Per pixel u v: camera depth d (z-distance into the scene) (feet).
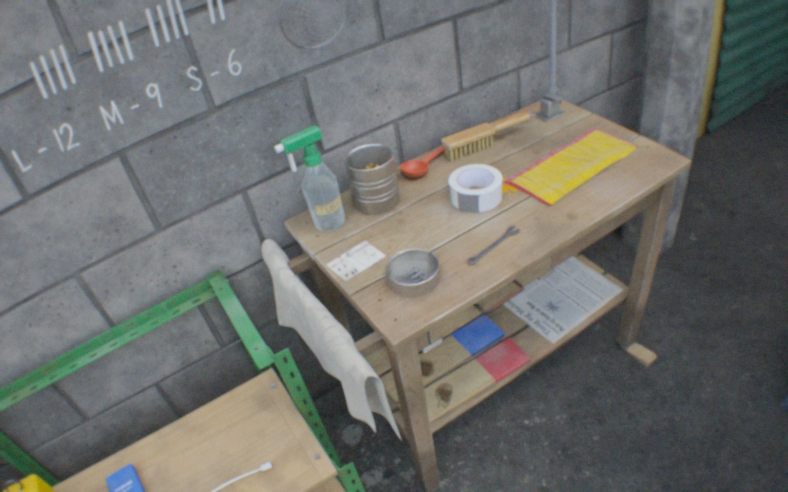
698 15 4.240
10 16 2.493
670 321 5.510
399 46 3.895
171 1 2.935
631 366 5.220
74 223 3.352
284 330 4.870
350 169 3.760
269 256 3.997
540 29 4.485
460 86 4.413
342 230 3.895
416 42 3.948
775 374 4.743
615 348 5.415
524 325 4.968
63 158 3.096
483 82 4.515
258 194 3.979
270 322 4.752
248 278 4.347
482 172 3.893
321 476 3.419
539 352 4.710
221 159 3.674
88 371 4.004
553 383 5.267
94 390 4.127
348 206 4.093
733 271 5.814
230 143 3.644
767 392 4.631
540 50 4.619
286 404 3.879
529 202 3.766
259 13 3.250
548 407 5.085
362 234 3.823
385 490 4.777
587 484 4.449
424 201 3.977
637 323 5.133
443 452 4.954
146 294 3.928
